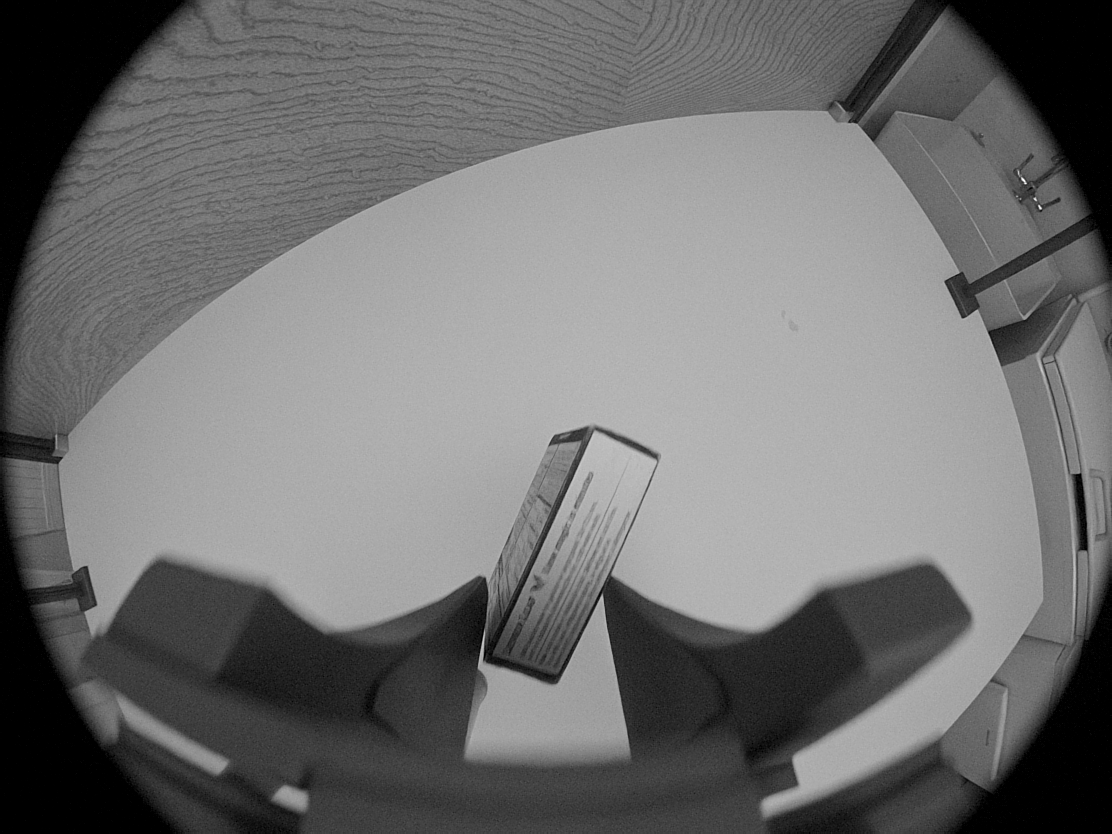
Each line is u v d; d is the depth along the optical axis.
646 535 0.304
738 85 0.339
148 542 0.279
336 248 0.337
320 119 0.220
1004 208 0.559
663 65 0.293
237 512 0.292
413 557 0.295
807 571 0.302
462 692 0.090
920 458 0.323
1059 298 0.533
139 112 0.108
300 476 0.301
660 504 0.308
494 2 0.184
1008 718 0.393
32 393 0.188
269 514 0.294
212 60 0.118
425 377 0.319
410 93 0.240
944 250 0.375
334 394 0.314
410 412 0.314
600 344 0.328
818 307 0.343
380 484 0.303
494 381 0.320
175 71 0.105
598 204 0.351
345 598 0.286
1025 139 0.414
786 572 0.302
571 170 0.358
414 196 0.349
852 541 0.307
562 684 0.282
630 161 0.363
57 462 0.275
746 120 0.387
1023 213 0.512
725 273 0.344
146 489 0.288
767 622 0.294
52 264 0.130
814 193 0.371
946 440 0.327
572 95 0.308
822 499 0.313
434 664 0.070
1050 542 0.373
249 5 0.100
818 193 0.371
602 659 0.287
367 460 0.306
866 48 0.270
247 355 0.317
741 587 0.299
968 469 0.323
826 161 0.383
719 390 0.325
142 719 0.231
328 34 0.154
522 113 0.312
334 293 0.329
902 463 0.321
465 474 0.307
